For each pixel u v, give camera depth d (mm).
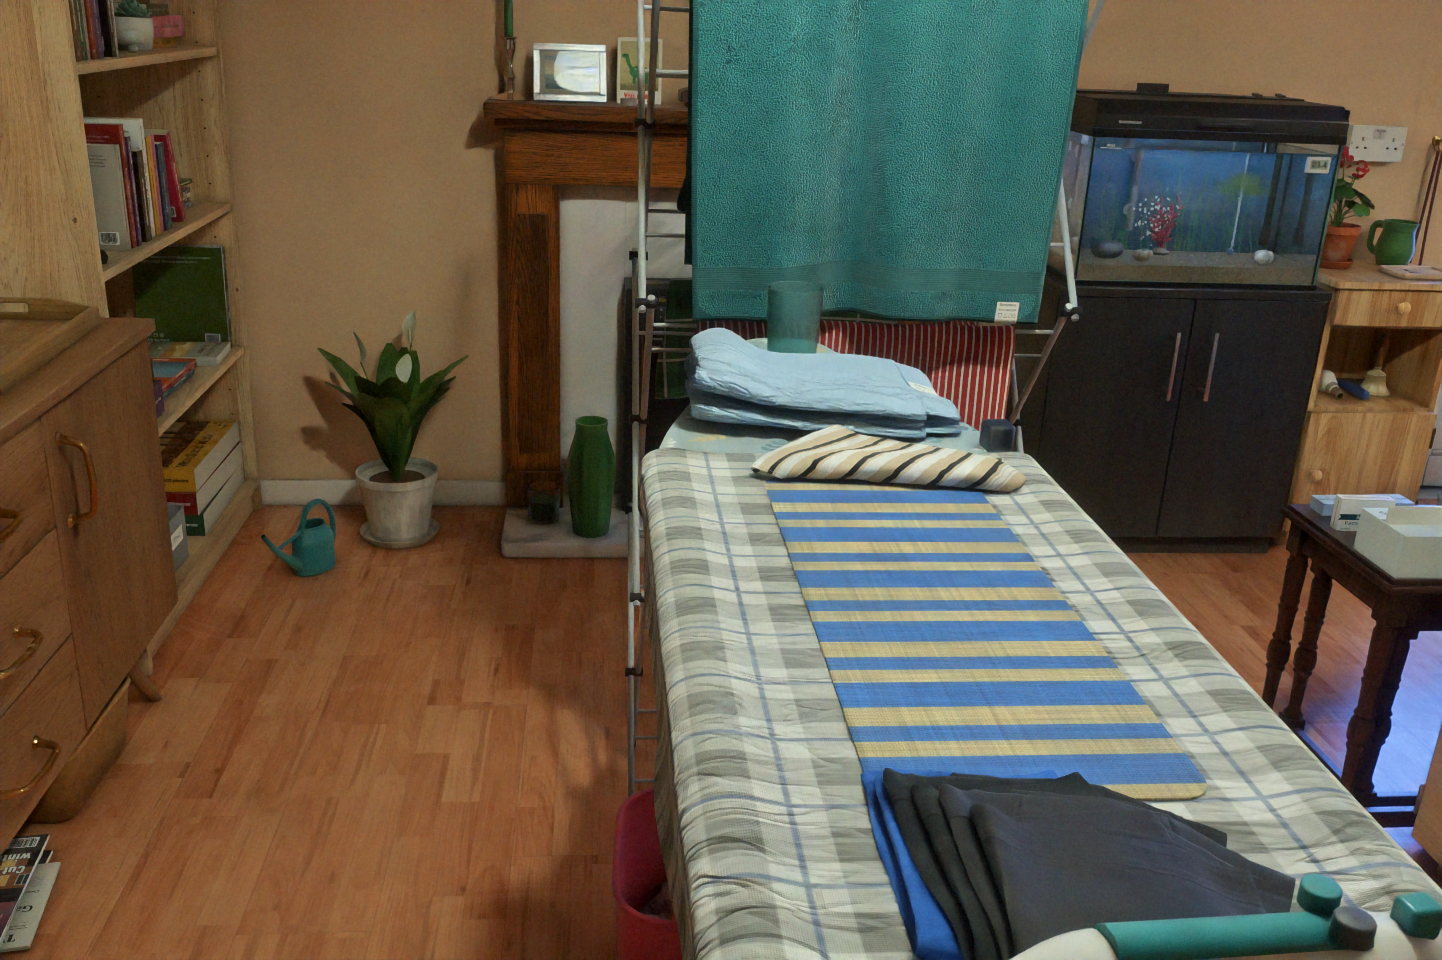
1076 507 1041
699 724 699
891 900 574
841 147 1601
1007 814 604
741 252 1615
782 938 540
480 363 3307
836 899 573
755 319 1639
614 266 3227
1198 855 592
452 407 3342
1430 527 1964
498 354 3303
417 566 3052
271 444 3335
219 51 2951
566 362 3303
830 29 1535
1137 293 3012
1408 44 3223
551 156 3025
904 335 1734
